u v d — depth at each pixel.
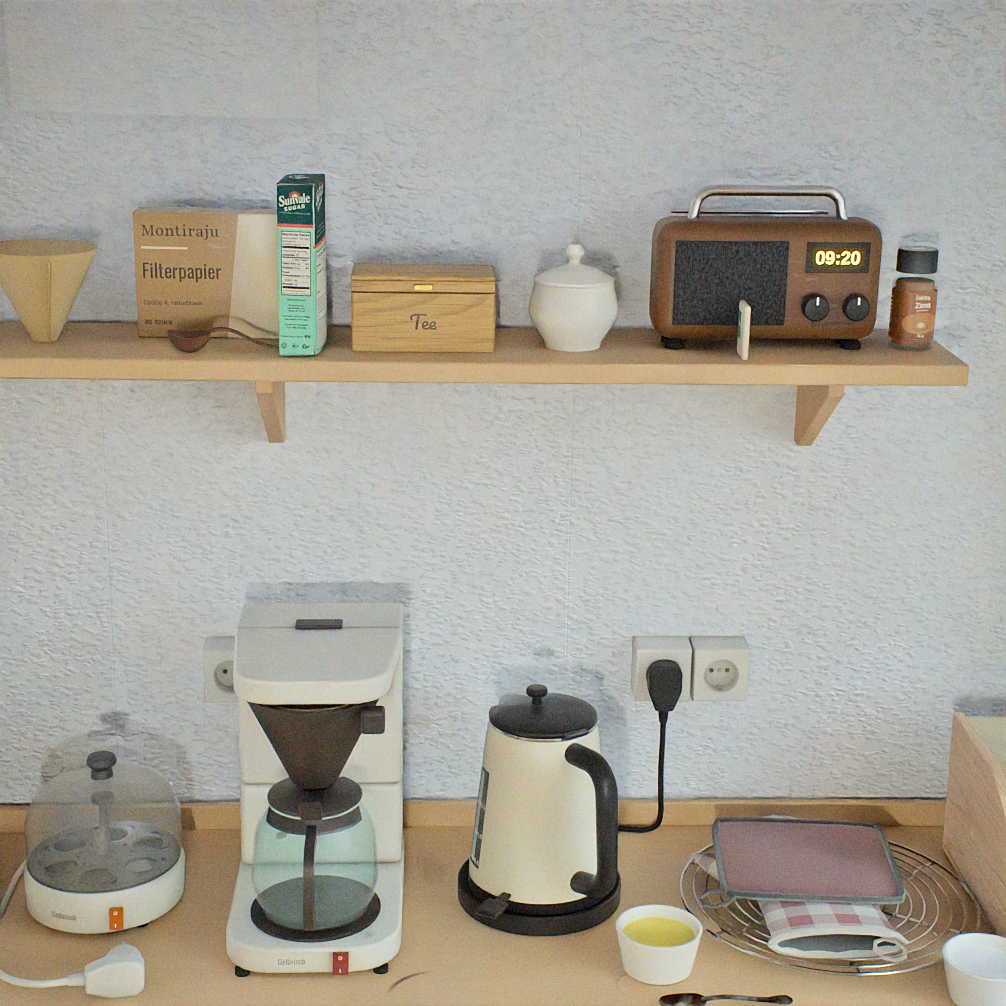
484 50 1.978
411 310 1.912
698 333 1.952
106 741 2.183
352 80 1.980
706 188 1.939
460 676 2.181
